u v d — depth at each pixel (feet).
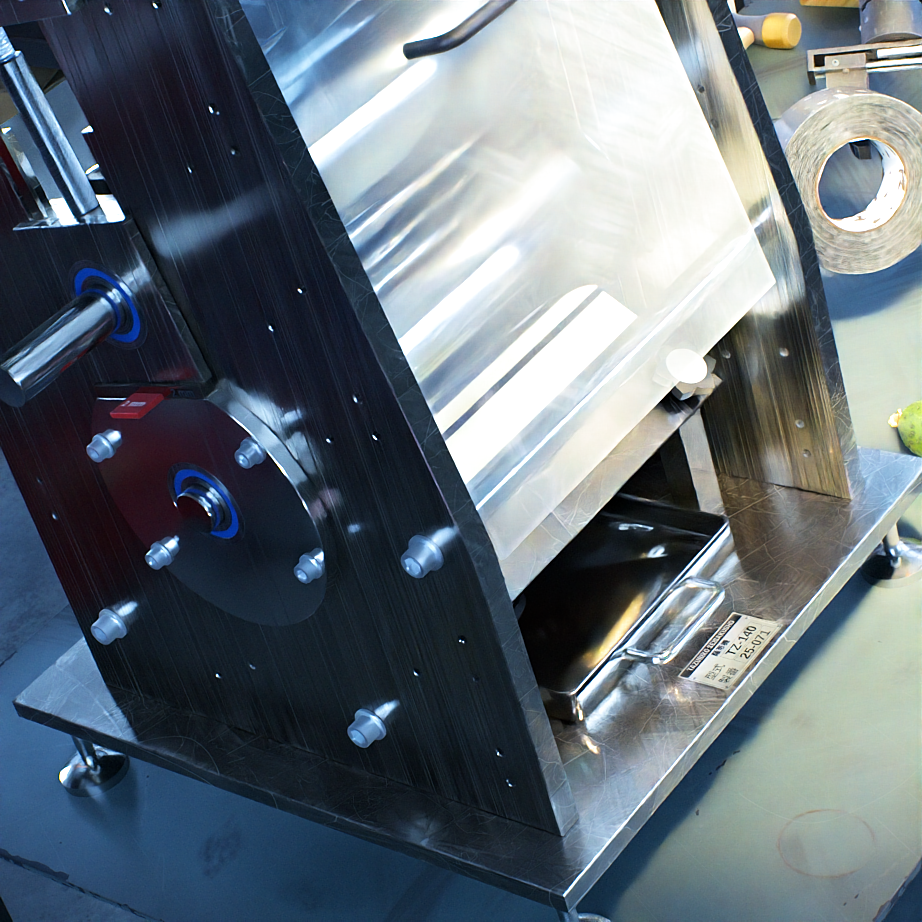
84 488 5.453
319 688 5.333
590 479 5.445
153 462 5.118
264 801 5.497
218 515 5.050
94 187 4.971
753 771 5.522
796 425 5.743
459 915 5.388
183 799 5.982
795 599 5.525
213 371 4.853
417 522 4.724
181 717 5.770
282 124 4.313
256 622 5.247
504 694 4.893
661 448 5.780
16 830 6.055
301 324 4.575
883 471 5.840
